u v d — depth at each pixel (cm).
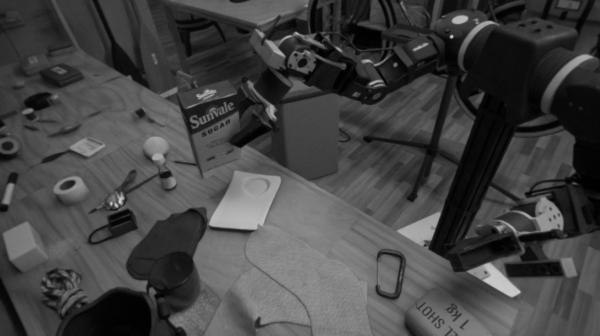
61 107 111.5
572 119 52.1
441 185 201.4
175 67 348.1
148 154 84.9
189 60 307.1
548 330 136.2
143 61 223.0
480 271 105.0
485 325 52.6
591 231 55.8
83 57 144.0
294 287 58.1
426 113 261.9
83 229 71.0
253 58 357.2
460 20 68.1
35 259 63.6
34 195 79.6
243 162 85.7
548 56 53.9
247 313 52.1
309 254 63.4
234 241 66.8
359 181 207.0
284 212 72.1
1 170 87.4
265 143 241.0
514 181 201.3
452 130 243.4
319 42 60.3
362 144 235.3
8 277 62.9
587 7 114.2
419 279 59.0
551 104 54.4
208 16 239.4
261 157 86.9
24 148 94.5
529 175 204.7
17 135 99.7
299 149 188.8
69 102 113.9
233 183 76.1
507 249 44.3
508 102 59.7
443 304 50.9
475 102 271.1
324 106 175.9
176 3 255.3
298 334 52.8
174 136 95.8
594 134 50.1
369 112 266.5
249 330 52.0
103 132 99.0
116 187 80.5
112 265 63.9
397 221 182.0
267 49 52.2
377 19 328.0
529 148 224.2
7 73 134.6
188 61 306.7
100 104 111.9
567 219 53.2
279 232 67.6
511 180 202.1
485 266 107.3
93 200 77.5
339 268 60.9
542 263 47.6
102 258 65.2
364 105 274.9
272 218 71.0
